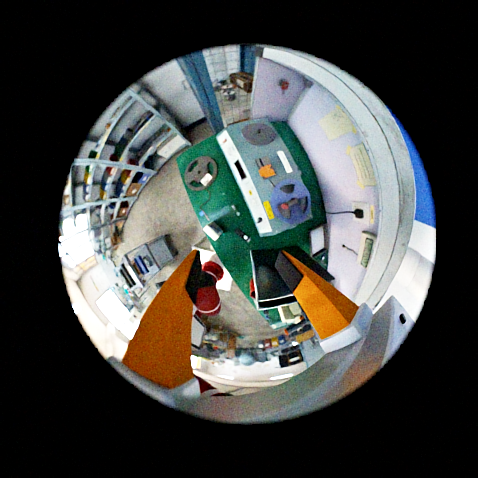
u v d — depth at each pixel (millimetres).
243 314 1892
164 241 1103
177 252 1302
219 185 384
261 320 2053
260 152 283
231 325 2140
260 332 2461
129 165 323
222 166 358
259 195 334
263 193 332
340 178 233
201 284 292
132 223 1117
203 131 796
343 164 179
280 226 371
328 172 281
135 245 1271
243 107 186
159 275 1507
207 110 145
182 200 1111
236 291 1603
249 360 2089
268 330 2423
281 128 288
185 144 773
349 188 211
